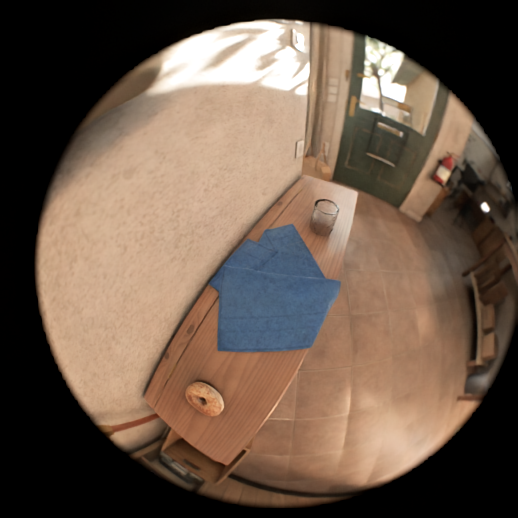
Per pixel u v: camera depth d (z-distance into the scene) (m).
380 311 0.744
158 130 0.098
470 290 0.705
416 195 1.029
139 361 0.191
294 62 0.144
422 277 0.849
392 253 0.974
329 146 1.196
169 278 0.256
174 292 0.281
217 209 0.315
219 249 0.390
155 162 0.129
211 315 0.330
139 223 0.153
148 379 0.216
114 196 0.094
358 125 0.842
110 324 0.124
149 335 0.225
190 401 0.185
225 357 0.278
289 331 0.311
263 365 0.272
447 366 0.411
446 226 1.294
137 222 0.149
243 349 0.288
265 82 0.168
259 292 0.355
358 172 1.281
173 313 0.294
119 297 0.144
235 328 0.314
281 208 0.535
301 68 0.182
